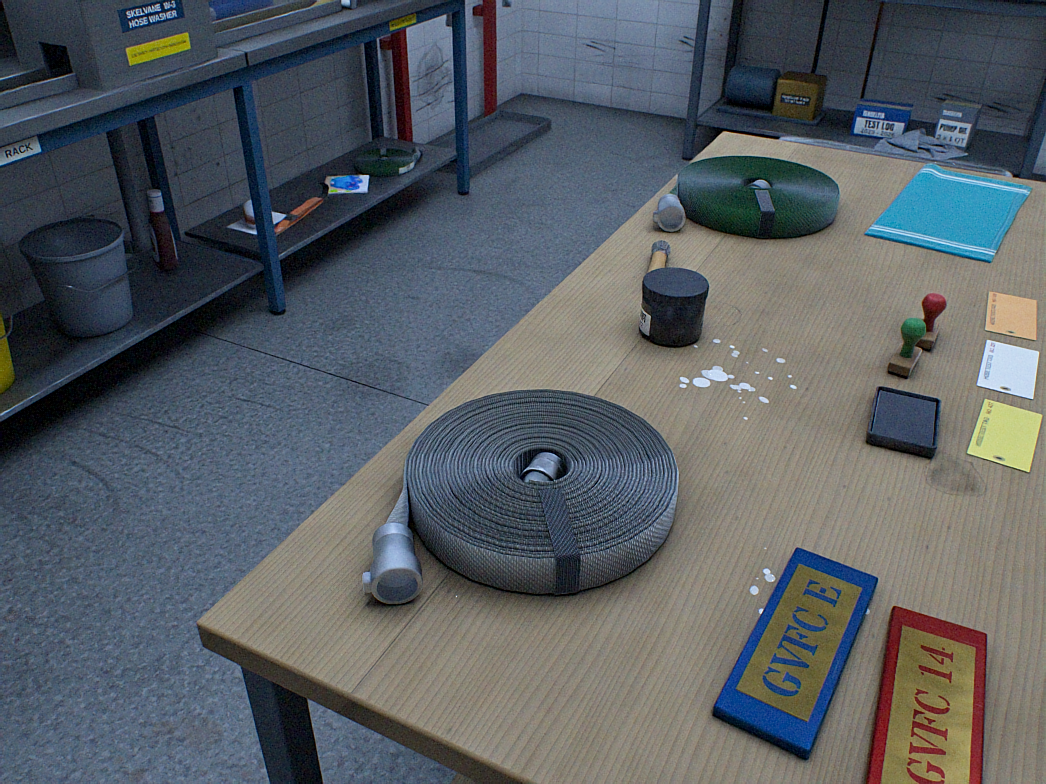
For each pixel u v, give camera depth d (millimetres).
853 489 974
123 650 1785
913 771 679
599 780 685
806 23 4200
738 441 1043
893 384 1147
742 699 733
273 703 863
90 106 2077
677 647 792
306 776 951
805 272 1410
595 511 868
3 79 2090
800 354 1205
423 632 803
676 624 814
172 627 1835
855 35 4129
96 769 1570
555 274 3180
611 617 820
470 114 4621
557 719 730
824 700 733
